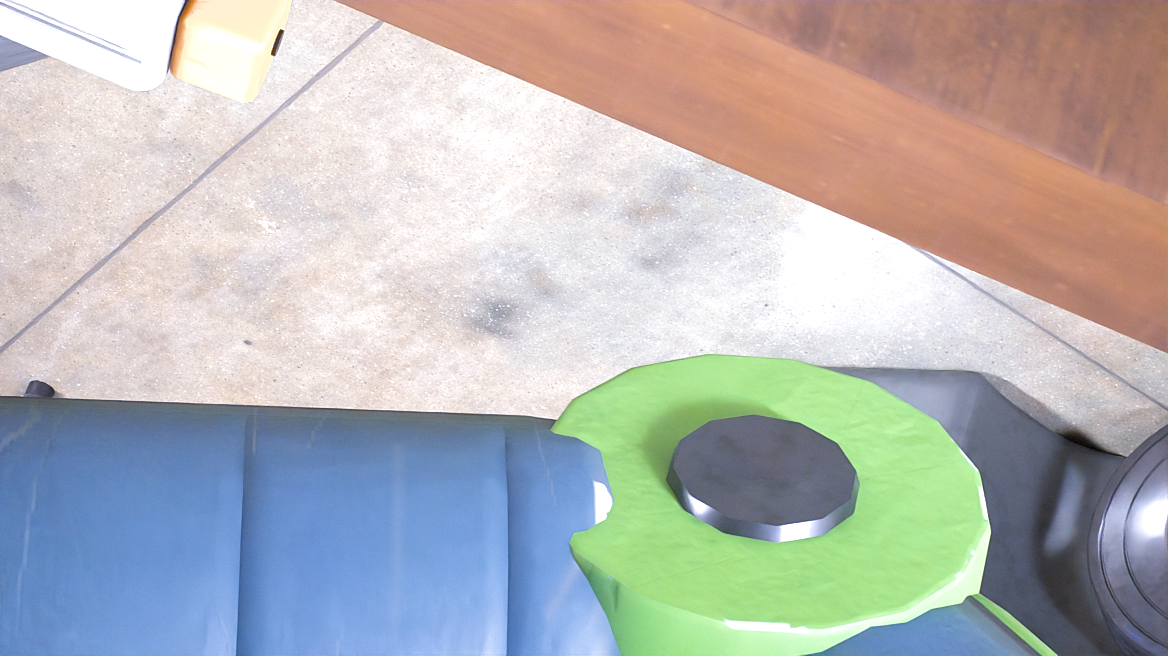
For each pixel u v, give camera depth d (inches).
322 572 4.05
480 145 101.35
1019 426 103.66
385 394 114.42
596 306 106.61
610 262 104.44
